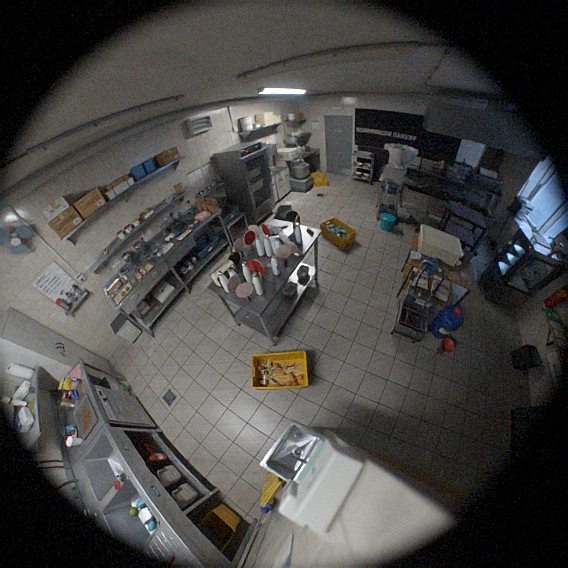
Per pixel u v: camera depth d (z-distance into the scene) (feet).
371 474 1.086
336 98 11.936
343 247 10.713
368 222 12.040
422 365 5.885
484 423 3.681
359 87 7.846
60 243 4.790
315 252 8.093
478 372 4.885
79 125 2.392
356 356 6.821
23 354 3.057
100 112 2.423
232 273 5.503
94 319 7.006
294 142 14.510
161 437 5.404
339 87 8.271
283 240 6.934
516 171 6.575
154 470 4.082
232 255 6.349
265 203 12.712
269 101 11.150
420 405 4.957
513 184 6.936
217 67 2.701
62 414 3.458
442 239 5.950
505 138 3.916
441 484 1.807
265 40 1.843
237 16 1.117
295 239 7.137
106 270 7.103
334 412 5.622
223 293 5.987
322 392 6.186
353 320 7.833
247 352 7.661
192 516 3.139
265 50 2.265
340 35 1.747
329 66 3.684
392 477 0.810
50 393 3.773
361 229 11.623
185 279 9.888
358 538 0.618
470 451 3.320
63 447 2.731
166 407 6.277
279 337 7.908
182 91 3.761
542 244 3.783
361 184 16.232
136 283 7.137
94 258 6.344
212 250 11.100
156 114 5.525
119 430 3.660
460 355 5.589
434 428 4.264
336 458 1.397
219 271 5.384
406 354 6.360
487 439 3.321
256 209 12.162
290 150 13.486
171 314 9.484
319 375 6.627
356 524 0.739
